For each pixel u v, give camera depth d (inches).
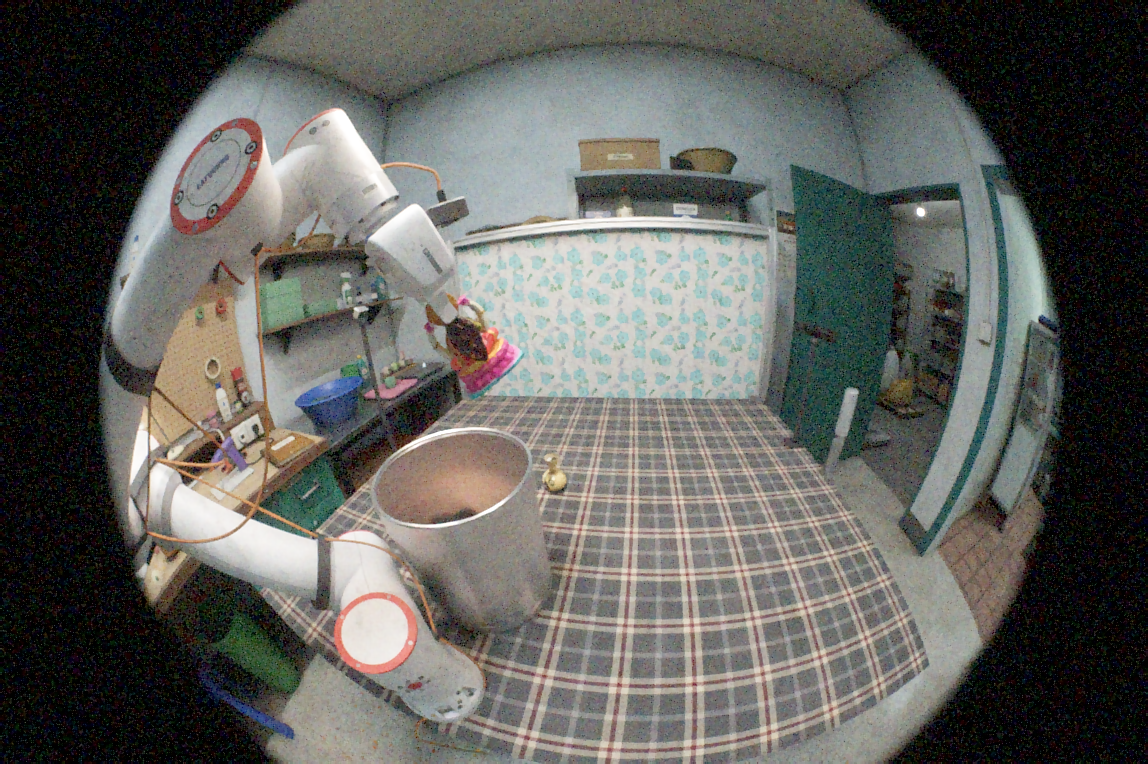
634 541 23.45
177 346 13.98
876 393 61.82
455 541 11.84
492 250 47.45
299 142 4.57
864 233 46.20
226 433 23.24
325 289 51.55
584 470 33.82
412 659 7.54
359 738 11.45
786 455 32.29
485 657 13.53
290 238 33.26
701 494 28.21
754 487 27.90
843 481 61.33
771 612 14.48
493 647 14.34
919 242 89.23
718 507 26.07
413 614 9.39
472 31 30.21
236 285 26.58
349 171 6.51
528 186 60.52
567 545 23.48
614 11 27.50
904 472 55.15
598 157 45.33
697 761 5.81
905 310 117.09
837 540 18.37
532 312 50.49
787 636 12.20
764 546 20.44
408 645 7.85
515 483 21.02
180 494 3.56
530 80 48.32
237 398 29.24
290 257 36.00
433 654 8.99
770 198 42.10
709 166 43.60
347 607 8.68
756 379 48.11
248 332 31.60
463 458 20.99
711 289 44.26
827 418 65.29
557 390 55.02
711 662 12.24
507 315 51.36
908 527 36.00
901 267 106.95
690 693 10.49
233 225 2.78
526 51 42.95
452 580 12.80
